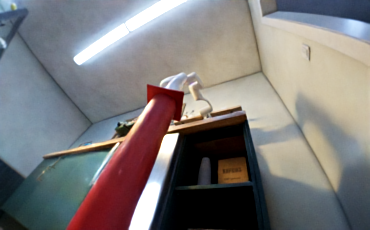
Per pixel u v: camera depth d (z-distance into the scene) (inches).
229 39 88.14
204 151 41.55
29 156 99.79
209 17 82.66
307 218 29.88
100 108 142.89
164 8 81.28
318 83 30.16
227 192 24.43
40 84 118.19
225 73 101.69
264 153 48.77
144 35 94.62
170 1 78.46
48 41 106.52
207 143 39.33
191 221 29.67
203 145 40.07
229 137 36.71
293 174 39.31
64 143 127.69
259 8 56.40
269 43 60.43
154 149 21.92
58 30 99.89
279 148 47.76
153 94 32.75
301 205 32.57
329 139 30.48
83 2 86.14
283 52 47.05
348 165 24.22
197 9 81.10
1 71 90.69
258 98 74.51
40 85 118.06
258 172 21.95
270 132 54.61
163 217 22.93
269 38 58.19
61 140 125.84
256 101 73.24
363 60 15.39
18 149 93.90
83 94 135.38
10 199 48.11
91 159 46.87
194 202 29.19
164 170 28.21
